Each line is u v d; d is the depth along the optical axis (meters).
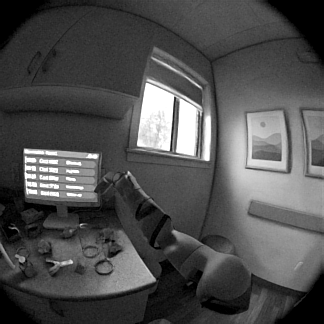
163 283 0.757
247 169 0.930
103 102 0.420
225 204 1.121
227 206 1.094
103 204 0.643
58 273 0.138
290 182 0.497
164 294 0.610
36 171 0.318
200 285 0.083
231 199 1.063
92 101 0.401
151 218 0.219
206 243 0.809
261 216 0.702
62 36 0.138
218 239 0.846
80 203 0.447
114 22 0.233
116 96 0.375
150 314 0.370
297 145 0.429
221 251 0.667
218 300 0.050
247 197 0.898
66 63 0.210
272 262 0.410
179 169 0.976
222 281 0.069
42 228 0.279
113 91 0.339
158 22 0.627
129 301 0.198
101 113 0.552
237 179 1.027
